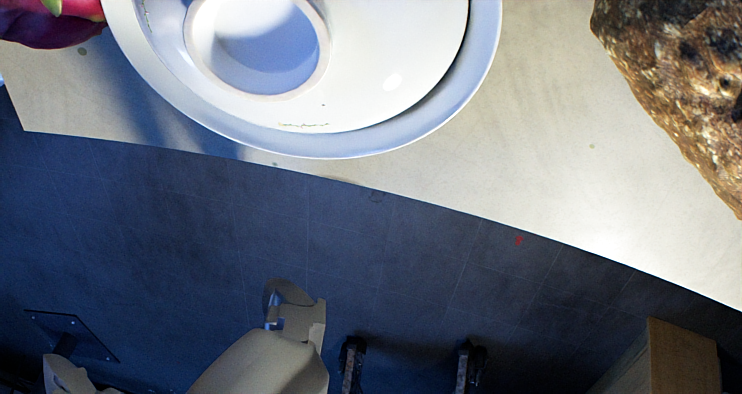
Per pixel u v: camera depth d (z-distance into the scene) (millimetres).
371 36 113
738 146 100
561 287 1336
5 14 127
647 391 1175
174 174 1530
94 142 1515
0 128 1584
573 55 164
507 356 1692
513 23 165
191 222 1699
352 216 1431
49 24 140
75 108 288
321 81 127
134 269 2069
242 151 279
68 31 149
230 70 124
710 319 1154
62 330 2870
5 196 1934
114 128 293
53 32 146
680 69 102
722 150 108
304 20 110
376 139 156
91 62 254
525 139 208
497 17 106
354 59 119
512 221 250
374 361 2025
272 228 1591
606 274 1224
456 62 128
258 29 115
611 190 207
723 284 212
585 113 183
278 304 285
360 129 158
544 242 1235
